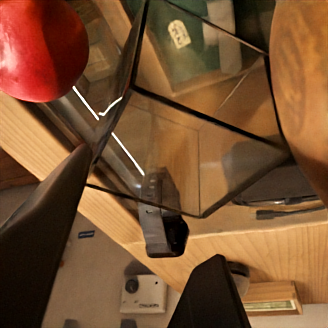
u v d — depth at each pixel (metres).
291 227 0.359
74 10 0.157
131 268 0.857
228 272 0.096
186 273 0.514
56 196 0.055
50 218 0.051
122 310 0.770
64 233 0.051
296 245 0.396
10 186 1.256
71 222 0.055
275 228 0.365
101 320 0.805
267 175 0.231
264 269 0.474
